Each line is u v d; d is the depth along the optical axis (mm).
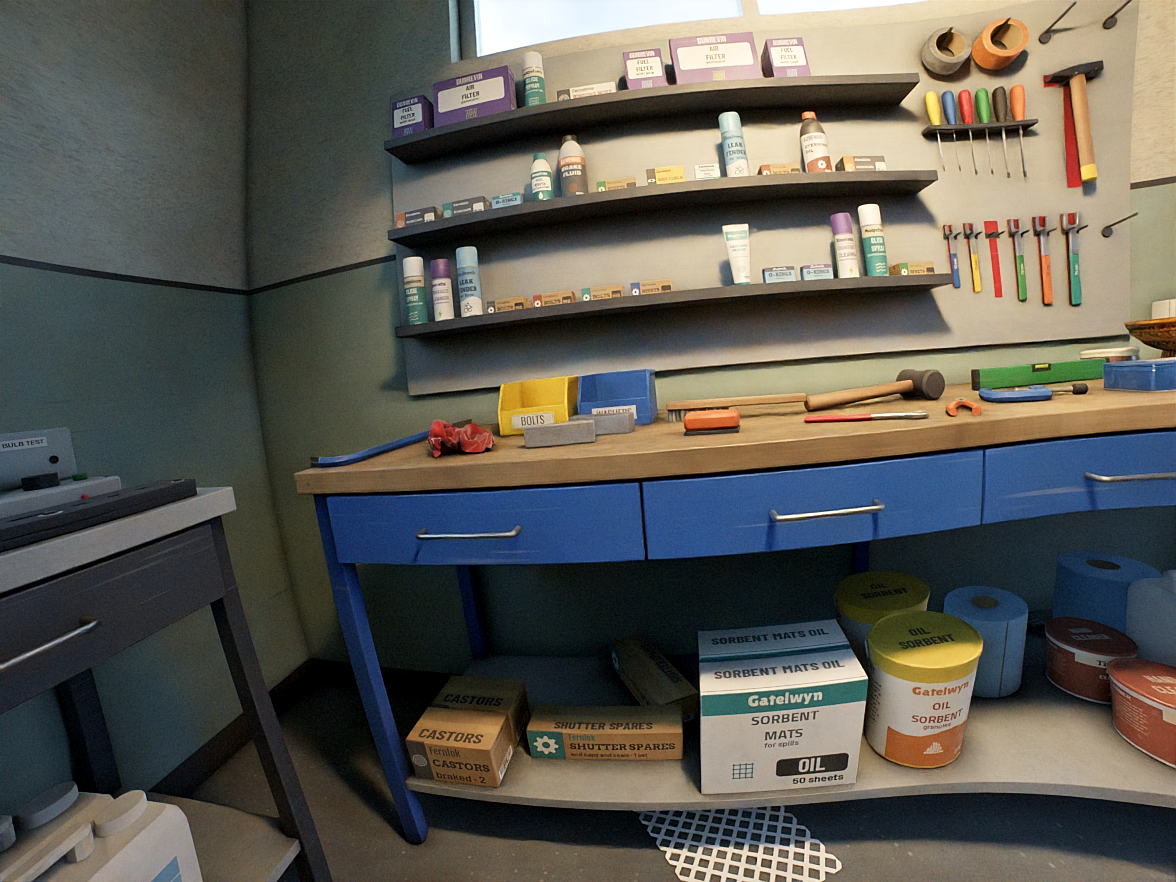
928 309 1218
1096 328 1131
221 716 1238
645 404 1084
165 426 1213
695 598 1425
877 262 1130
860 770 836
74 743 867
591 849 939
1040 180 1118
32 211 894
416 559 847
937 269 1202
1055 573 1232
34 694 446
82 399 977
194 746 1133
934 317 1217
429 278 1435
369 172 1456
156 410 1186
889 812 903
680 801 851
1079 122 1059
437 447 906
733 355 1322
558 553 804
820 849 849
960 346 1212
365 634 927
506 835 993
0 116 861
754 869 832
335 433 1560
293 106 1480
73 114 974
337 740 1349
